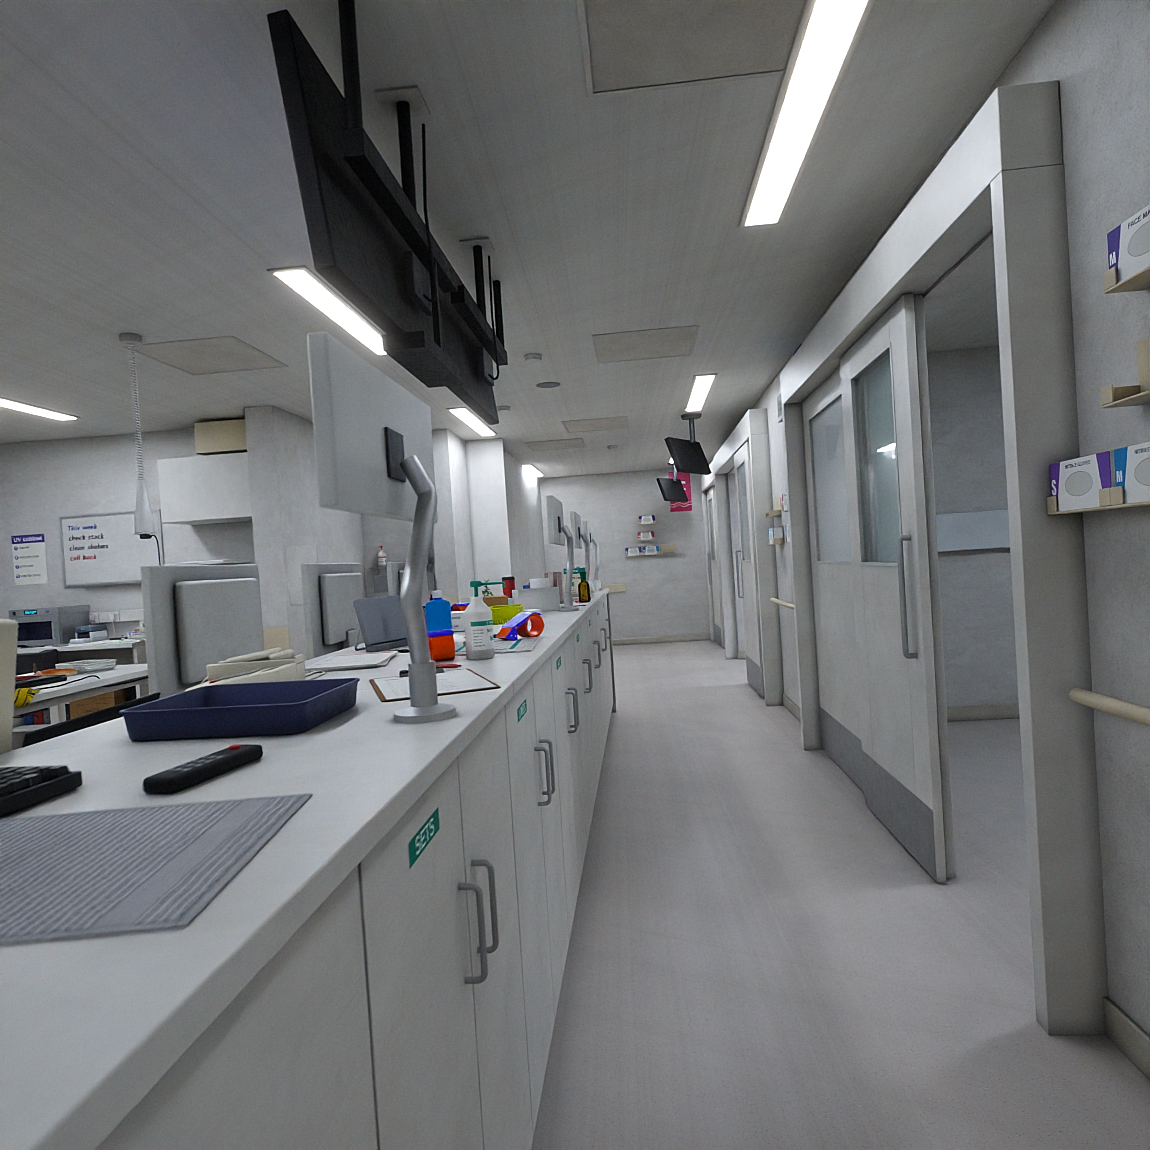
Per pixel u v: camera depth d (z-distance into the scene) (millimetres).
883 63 2016
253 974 494
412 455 1297
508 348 4424
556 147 2321
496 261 3156
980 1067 1783
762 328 4351
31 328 3590
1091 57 1702
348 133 1632
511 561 8259
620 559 11073
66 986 445
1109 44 1639
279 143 2205
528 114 2142
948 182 2142
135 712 1137
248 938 492
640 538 10963
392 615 2402
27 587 6225
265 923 514
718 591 9876
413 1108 838
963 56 2009
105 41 1753
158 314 3514
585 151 2354
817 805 3663
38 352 3949
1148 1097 1656
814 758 4481
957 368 5129
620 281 3473
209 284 3203
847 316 3193
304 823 715
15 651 1159
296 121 1595
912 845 2971
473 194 2579
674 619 11022
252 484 5491
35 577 6214
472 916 1151
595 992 2195
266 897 552
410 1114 827
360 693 1487
